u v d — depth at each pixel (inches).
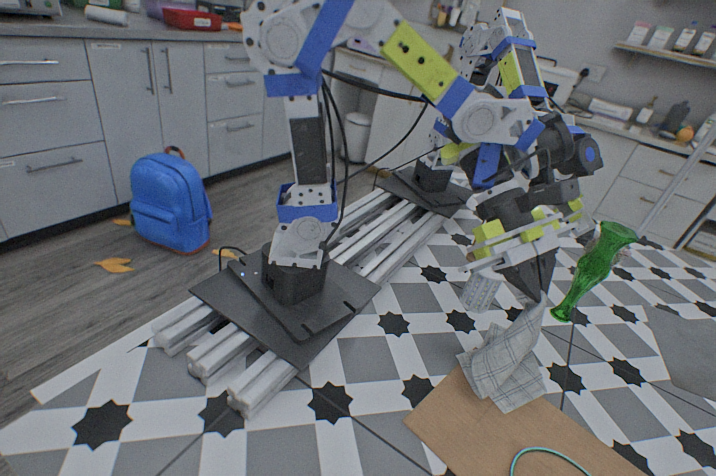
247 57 83.84
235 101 86.33
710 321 33.30
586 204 88.44
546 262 19.09
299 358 19.68
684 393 25.33
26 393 44.36
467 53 32.34
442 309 27.89
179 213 65.15
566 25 92.10
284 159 115.71
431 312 27.38
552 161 19.07
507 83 29.20
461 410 20.84
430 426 19.68
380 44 15.21
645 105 90.24
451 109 16.91
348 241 30.27
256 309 21.97
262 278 23.06
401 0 109.86
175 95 73.12
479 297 27.48
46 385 17.92
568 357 26.14
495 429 20.25
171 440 16.84
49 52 53.79
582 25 90.50
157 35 64.60
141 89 67.08
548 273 19.22
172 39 67.08
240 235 78.94
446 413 20.51
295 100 16.24
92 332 52.91
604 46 89.90
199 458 16.45
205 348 19.37
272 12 14.32
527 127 17.39
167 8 70.71
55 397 17.43
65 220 65.67
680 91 86.01
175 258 69.12
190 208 65.91
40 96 55.10
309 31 14.77
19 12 51.59
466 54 32.45
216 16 75.48
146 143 72.30
